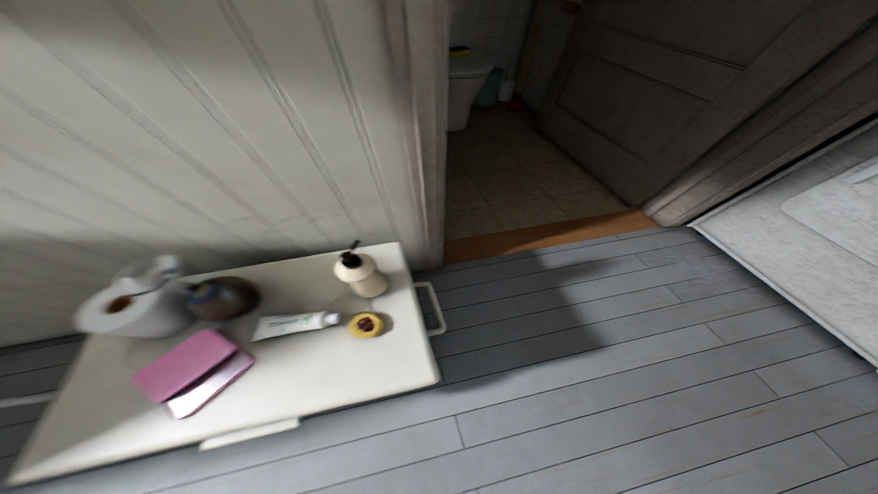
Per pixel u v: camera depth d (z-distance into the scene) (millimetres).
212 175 393
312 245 638
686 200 976
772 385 707
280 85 300
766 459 609
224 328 480
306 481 595
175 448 637
